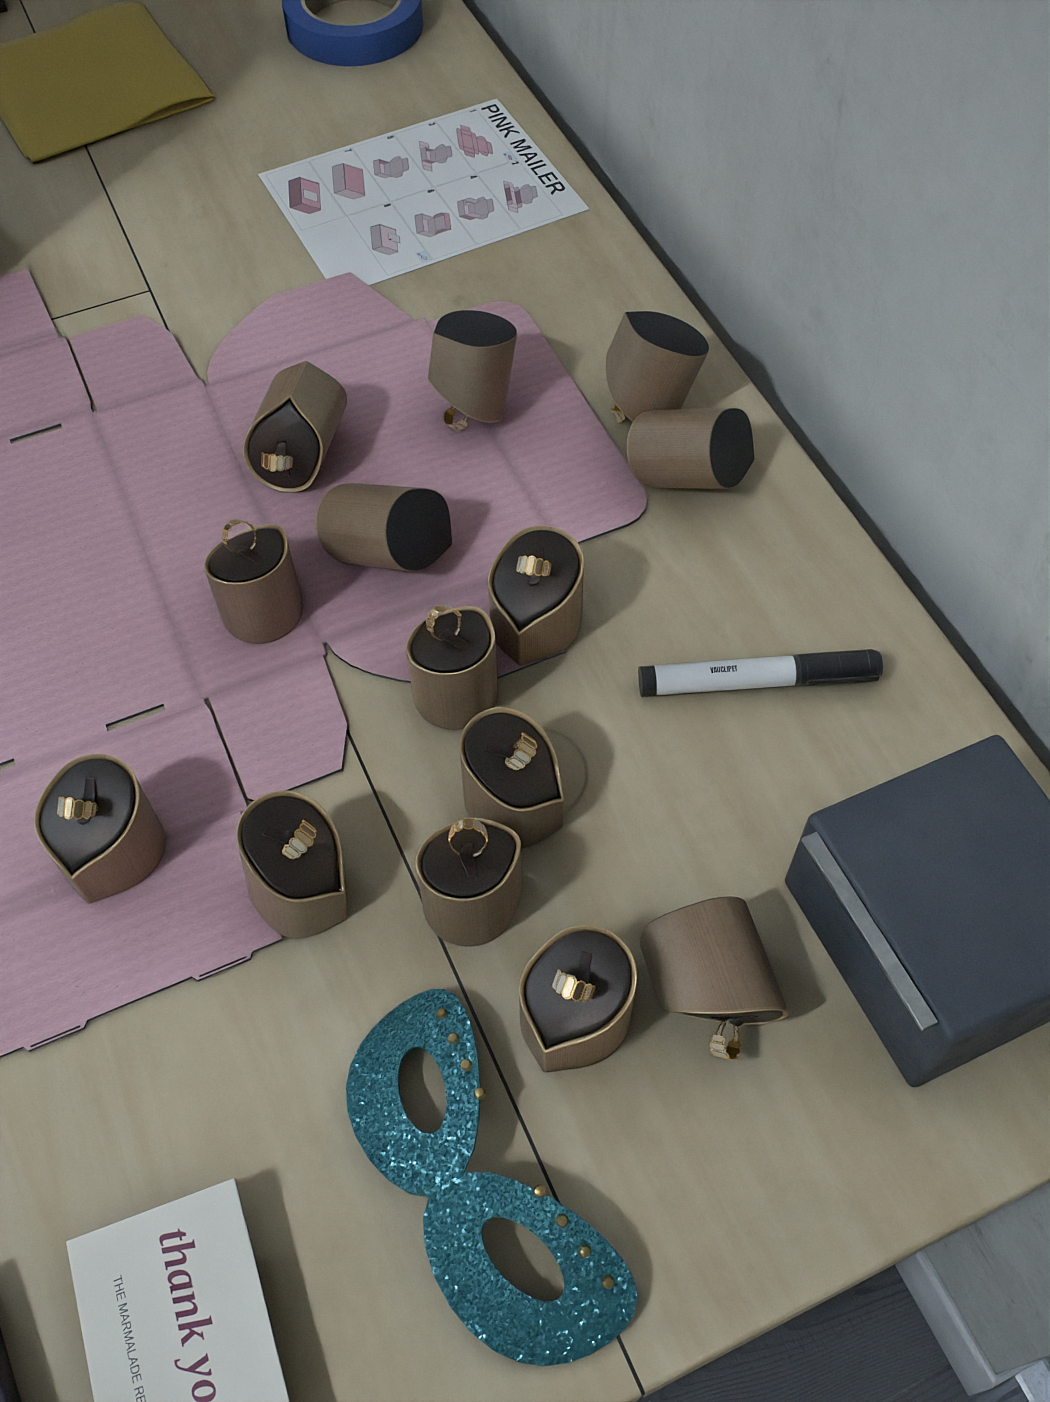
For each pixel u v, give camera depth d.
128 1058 0.634
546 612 0.722
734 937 0.617
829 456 0.867
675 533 0.806
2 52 1.064
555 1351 0.562
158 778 0.712
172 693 0.741
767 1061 0.634
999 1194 0.601
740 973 0.607
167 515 0.810
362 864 0.689
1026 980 0.577
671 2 0.846
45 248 0.946
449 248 0.945
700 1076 0.630
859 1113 0.620
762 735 0.730
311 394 0.794
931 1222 0.595
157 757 0.719
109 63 1.049
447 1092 0.602
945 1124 0.618
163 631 0.764
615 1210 0.597
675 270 0.980
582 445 0.841
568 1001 0.601
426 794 0.711
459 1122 0.593
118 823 0.643
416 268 0.933
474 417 0.817
